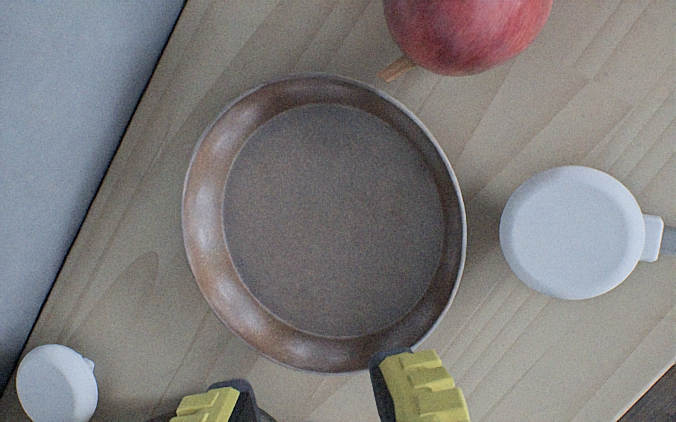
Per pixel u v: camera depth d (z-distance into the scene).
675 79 0.305
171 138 0.416
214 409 0.171
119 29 0.365
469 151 0.347
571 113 0.325
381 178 0.362
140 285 0.447
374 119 0.357
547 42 0.323
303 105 0.370
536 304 0.349
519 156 0.338
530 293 0.349
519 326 0.354
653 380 0.334
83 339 0.477
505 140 0.339
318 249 0.385
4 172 0.362
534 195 0.306
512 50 0.282
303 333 0.397
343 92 0.351
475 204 0.351
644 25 0.306
